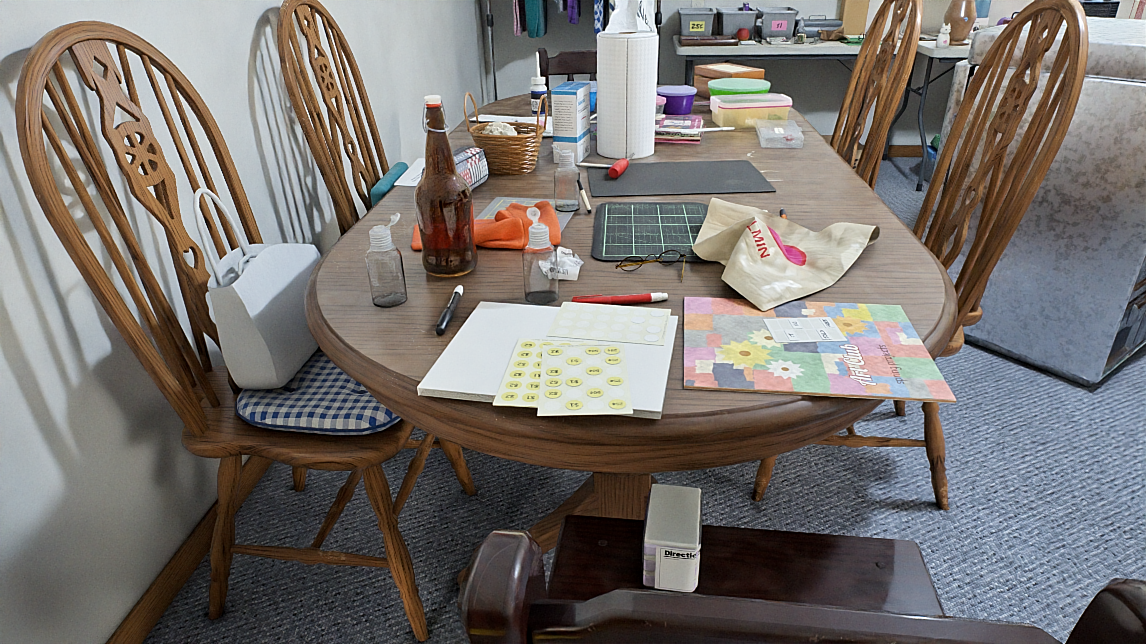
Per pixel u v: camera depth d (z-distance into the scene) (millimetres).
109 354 1337
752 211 1255
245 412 1287
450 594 1522
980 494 1773
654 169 1653
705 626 467
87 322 1282
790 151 1789
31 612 1174
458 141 1935
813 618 464
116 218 1178
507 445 882
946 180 2342
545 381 829
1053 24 1394
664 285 1091
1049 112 1344
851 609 473
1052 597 1492
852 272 1124
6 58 1108
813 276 1100
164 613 1489
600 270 1146
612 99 1692
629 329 942
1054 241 2118
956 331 1532
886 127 1947
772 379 843
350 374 915
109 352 1337
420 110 3198
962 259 2355
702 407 801
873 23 2201
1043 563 1573
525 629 489
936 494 1719
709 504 1755
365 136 2185
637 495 1543
